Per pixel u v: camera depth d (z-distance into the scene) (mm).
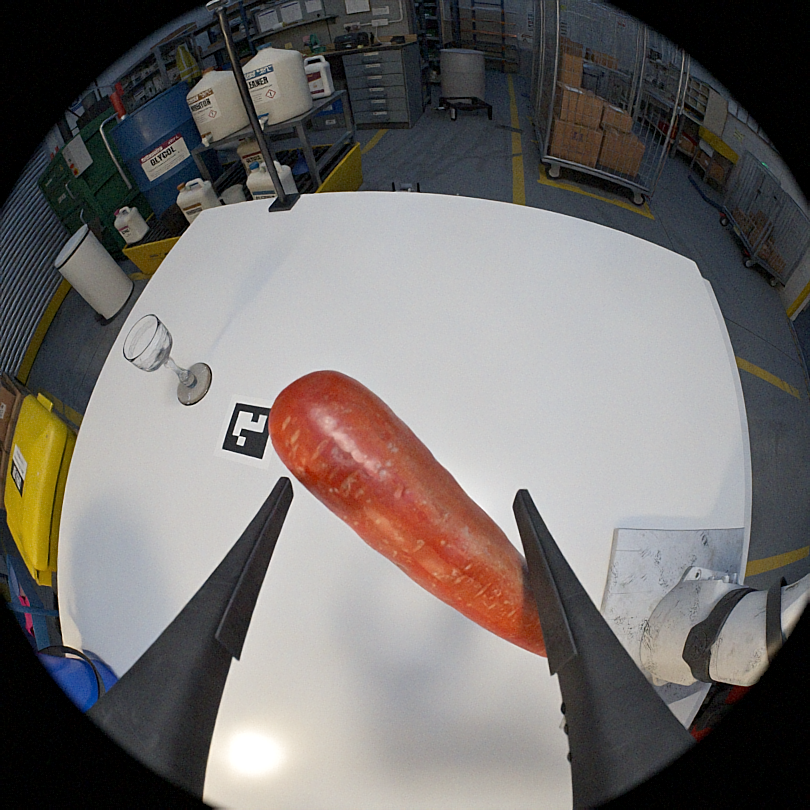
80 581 344
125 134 824
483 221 580
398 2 1133
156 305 583
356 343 486
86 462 446
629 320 471
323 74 1025
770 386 1079
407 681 302
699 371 424
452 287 515
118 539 384
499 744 244
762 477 907
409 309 503
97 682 184
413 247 559
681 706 193
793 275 1054
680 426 393
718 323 460
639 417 407
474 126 2217
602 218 1606
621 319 473
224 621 57
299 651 323
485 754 238
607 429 405
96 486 425
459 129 2186
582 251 538
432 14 1854
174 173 1262
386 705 288
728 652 116
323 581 361
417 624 333
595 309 483
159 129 952
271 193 1152
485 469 401
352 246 574
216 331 525
